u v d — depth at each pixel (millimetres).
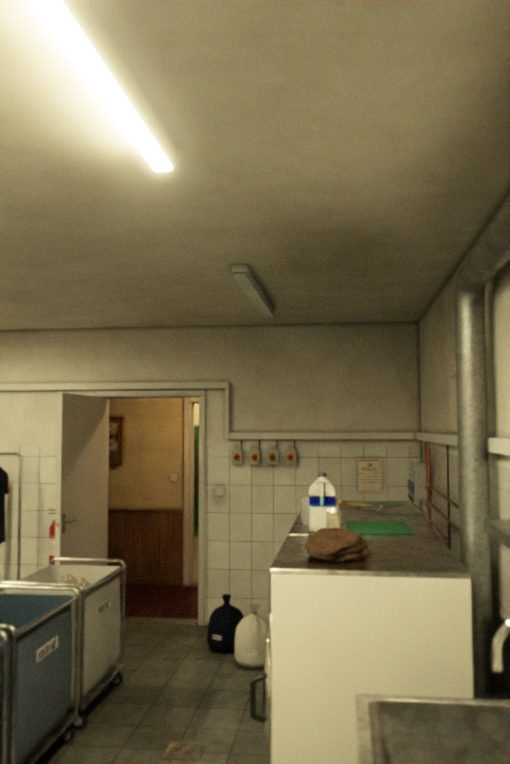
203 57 1765
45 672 3612
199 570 6272
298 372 6292
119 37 1674
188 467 7866
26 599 4051
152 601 7116
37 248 3643
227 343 6391
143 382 6466
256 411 6316
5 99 1989
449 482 4472
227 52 1742
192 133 2222
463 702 2206
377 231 3339
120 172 2560
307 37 1676
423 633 2529
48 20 1483
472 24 1623
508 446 2631
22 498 6536
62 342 6591
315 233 3371
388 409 6170
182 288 4699
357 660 2551
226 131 2207
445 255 3809
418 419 6132
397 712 2224
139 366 6481
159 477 7914
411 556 2853
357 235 3408
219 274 4271
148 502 7911
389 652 2539
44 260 3905
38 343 6620
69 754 3788
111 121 2133
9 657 3286
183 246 3609
